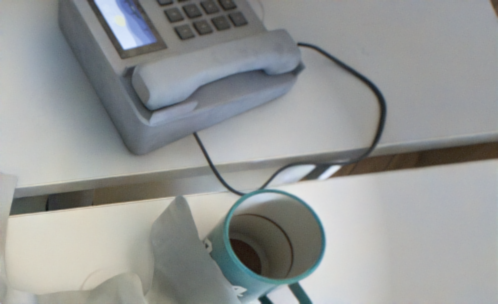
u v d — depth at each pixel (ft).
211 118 1.578
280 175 2.799
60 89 1.709
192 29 1.601
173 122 1.475
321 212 1.574
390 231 1.553
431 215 1.564
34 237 1.570
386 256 1.532
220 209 1.583
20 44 1.760
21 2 1.807
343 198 1.585
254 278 1.204
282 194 1.258
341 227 1.560
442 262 1.524
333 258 1.534
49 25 1.779
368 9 1.771
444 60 1.710
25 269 1.543
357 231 1.555
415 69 1.703
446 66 1.704
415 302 1.494
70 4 1.557
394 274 1.517
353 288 1.508
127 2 1.579
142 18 1.567
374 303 1.495
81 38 1.592
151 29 1.558
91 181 1.634
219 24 1.619
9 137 1.664
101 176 1.621
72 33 1.650
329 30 1.751
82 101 1.695
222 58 1.427
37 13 1.793
